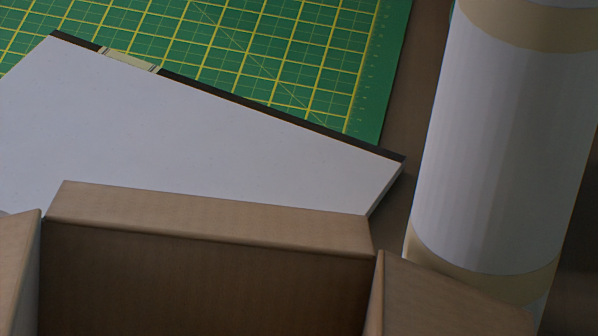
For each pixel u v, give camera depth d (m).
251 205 0.895
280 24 1.181
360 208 1.018
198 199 0.895
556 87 0.797
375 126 1.097
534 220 0.850
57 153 1.041
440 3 1.219
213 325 0.863
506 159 0.826
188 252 0.834
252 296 0.847
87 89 1.093
